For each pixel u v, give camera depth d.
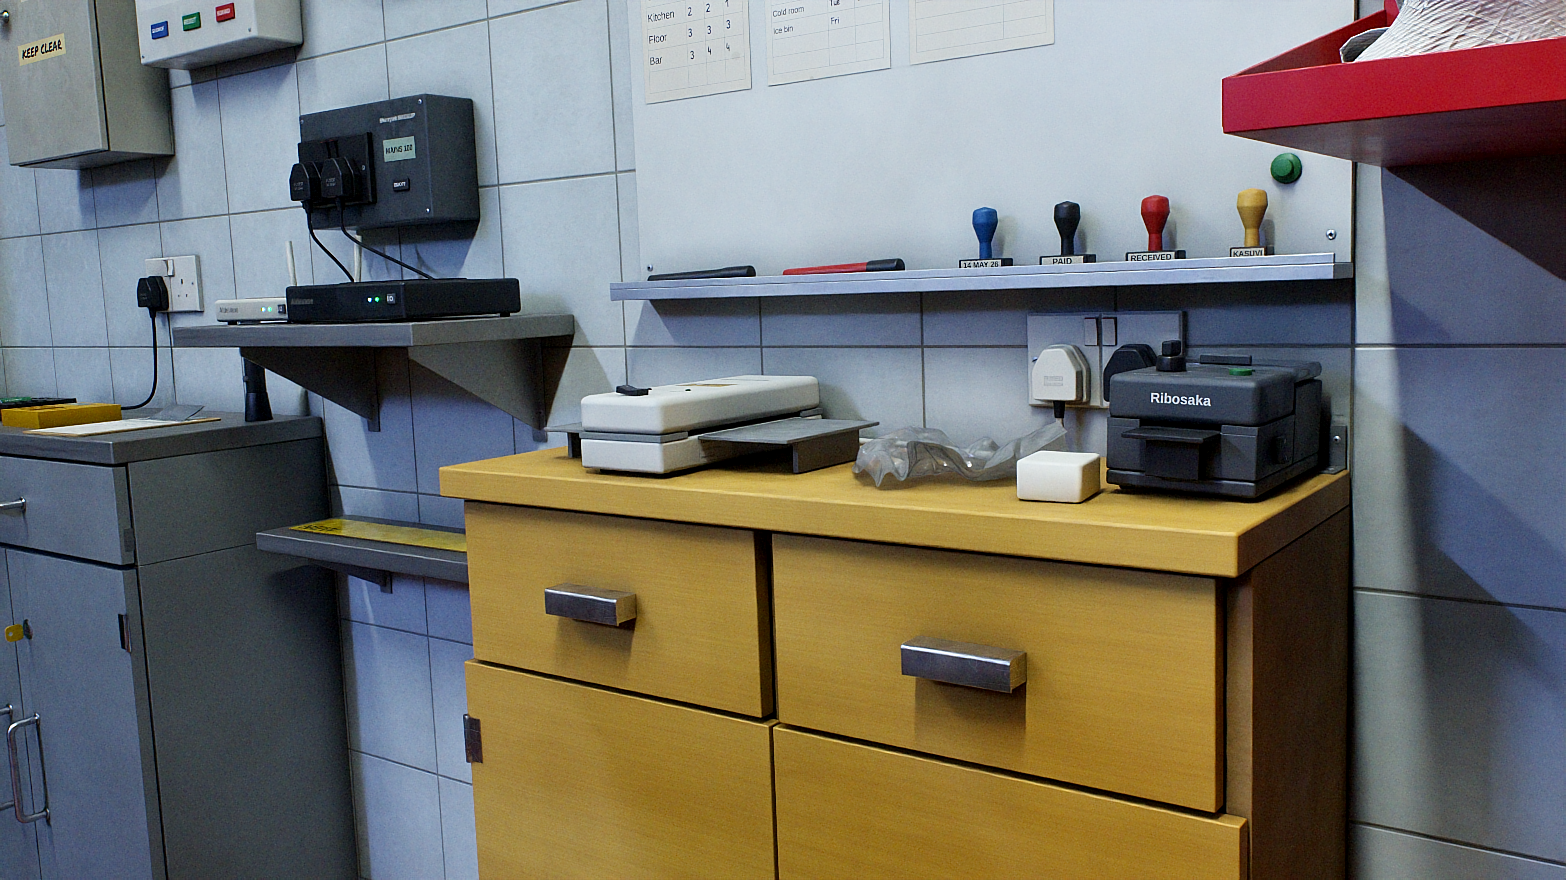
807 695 1.063
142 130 1.995
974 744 0.975
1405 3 0.719
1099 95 1.141
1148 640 0.885
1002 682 0.925
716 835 1.141
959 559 0.964
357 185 1.636
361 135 1.629
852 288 1.254
